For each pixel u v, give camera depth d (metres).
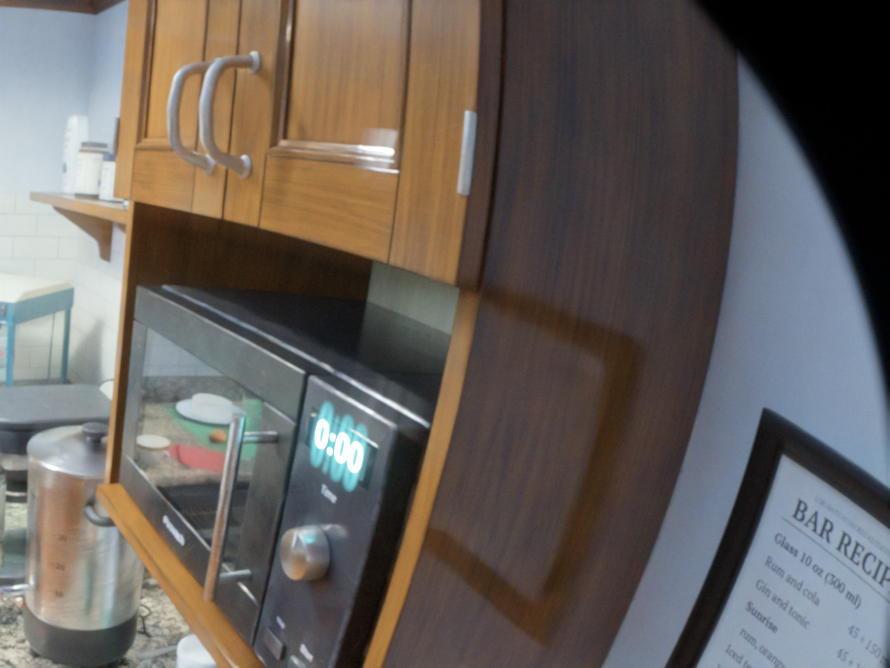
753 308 0.424
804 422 0.388
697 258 0.415
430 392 0.535
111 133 1.904
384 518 0.487
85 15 1.888
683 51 0.313
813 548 0.375
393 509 0.486
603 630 0.610
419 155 0.356
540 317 0.383
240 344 0.635
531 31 0.284
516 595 0.509
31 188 2.142
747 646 0.452
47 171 2.129
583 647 0.606
